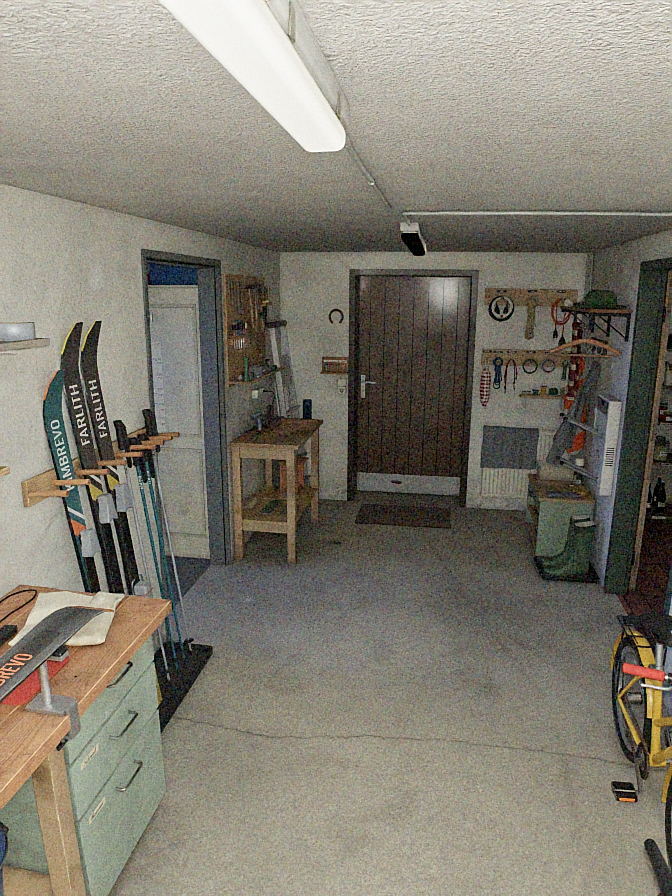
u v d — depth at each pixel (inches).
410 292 214.03
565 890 75.23
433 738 103.17
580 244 160.79
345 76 38.57
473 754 99.40
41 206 83.42
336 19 30.26
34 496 82.55
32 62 35.44
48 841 61.30
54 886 62.84
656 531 195.21
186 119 48.33
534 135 52.24
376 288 215.57
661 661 86.82
